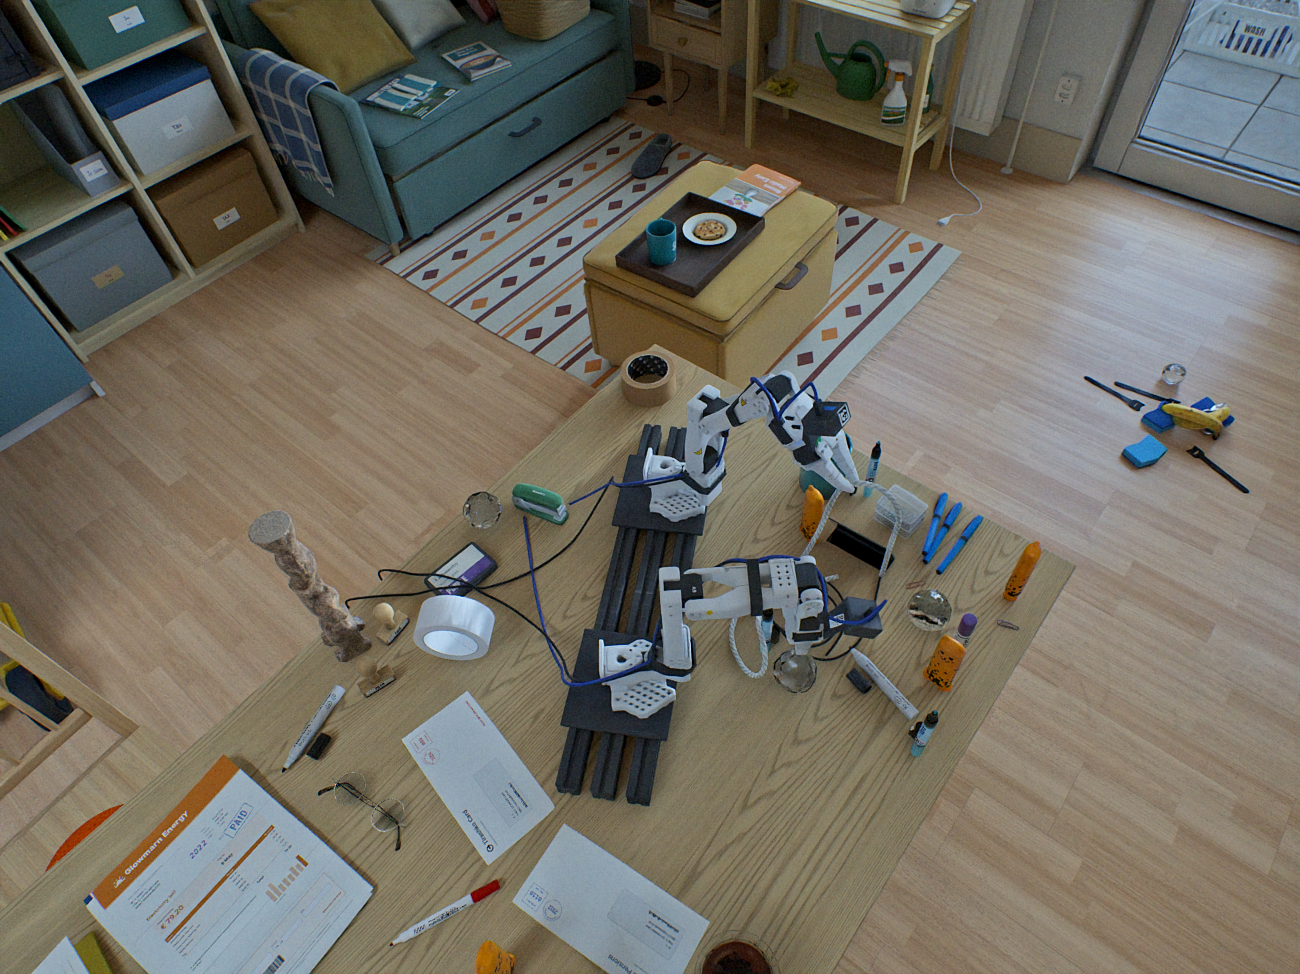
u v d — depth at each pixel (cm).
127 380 274.6
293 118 278.2
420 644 120.8
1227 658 196.7
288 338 283.8
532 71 309.5
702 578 99.9
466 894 104.2
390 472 244.6
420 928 101.0
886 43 315.7
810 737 114.4
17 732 199.6
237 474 246.9
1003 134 320.8
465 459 246.3
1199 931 162.3
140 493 244.1
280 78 270.9
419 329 283.5
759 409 104.8
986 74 299.4
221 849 108.1
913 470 235.9
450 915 102.0
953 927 164.7
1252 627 201.3
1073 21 282.2
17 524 239.1
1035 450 238.3
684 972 97.8
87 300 277.1
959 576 129.0
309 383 269.6
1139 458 231.2
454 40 320.0
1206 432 238.5
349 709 120.2
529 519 139.7
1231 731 186.0
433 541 137.9
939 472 235.0
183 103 271.5
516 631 126.7
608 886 103.8
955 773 183.2
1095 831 174.4
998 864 171.4
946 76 309.0
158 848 108.6
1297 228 290.9
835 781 110.6
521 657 124.0
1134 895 166.7
